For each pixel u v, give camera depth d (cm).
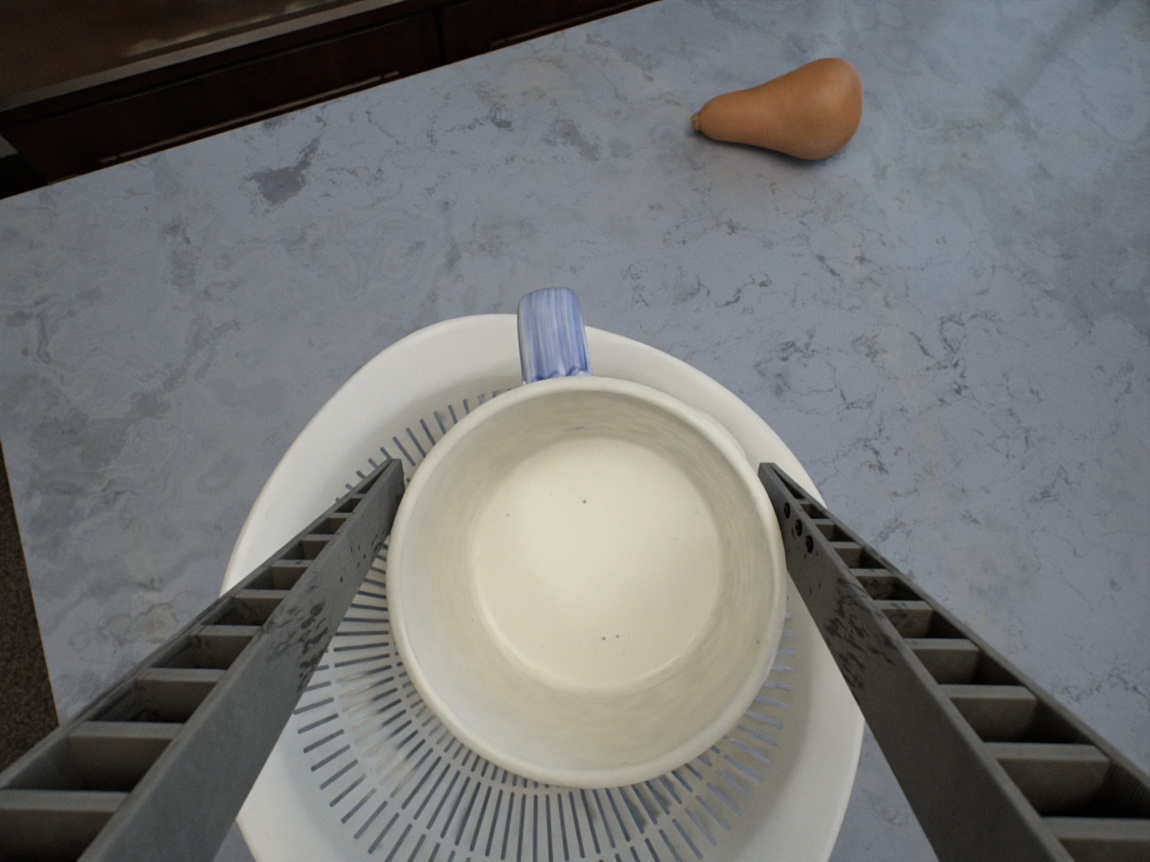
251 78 60.0
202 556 35.3
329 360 40.0
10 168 107.7
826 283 44.4
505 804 28.4
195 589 34.7
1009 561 37.9
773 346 42.3
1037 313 44.5
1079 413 41.8
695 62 51.4
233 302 41.1
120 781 7.7
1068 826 6.3
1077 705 35.2
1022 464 40.3
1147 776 6.9
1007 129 50.8
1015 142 50.3
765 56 52.2
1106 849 6.3
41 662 103.0
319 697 26.0
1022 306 44.6
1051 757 7.1
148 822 6.7
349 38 61.0
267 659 9.2
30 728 99.6
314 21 57.6
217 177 44.6
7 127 54.3
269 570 11.1
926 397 41.6
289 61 60.3
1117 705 35.3
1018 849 6.4
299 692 10.3
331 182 45.0
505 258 43.6
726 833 23.5
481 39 67.8
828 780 22.5
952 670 9.1
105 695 8.0
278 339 40.4
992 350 43.2
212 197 44.0
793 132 44.6
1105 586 37.7
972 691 8.1
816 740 23.3
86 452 37.0
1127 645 36.5
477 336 27.8
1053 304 44.9
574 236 44.6
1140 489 40.1
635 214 45.6
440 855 24.6
